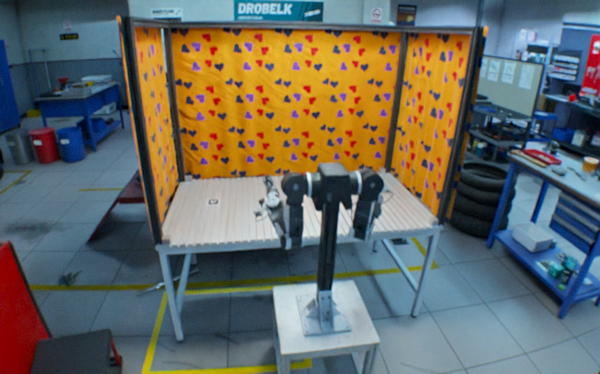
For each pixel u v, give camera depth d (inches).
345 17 170.09
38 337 55.61
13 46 252.36
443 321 79.80
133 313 80.66
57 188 145.10
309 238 66.41
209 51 79.14
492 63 179.72
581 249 72.15
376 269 99.23
